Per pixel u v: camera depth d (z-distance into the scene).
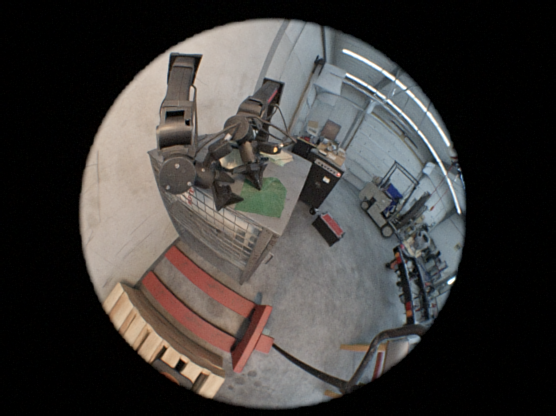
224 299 0.825
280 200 0.390
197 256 1.055
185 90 0.113
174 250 0.920
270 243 0.439
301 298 1.098
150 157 0.393
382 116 2.759
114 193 0.270
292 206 0.412
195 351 0.366
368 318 0.993
